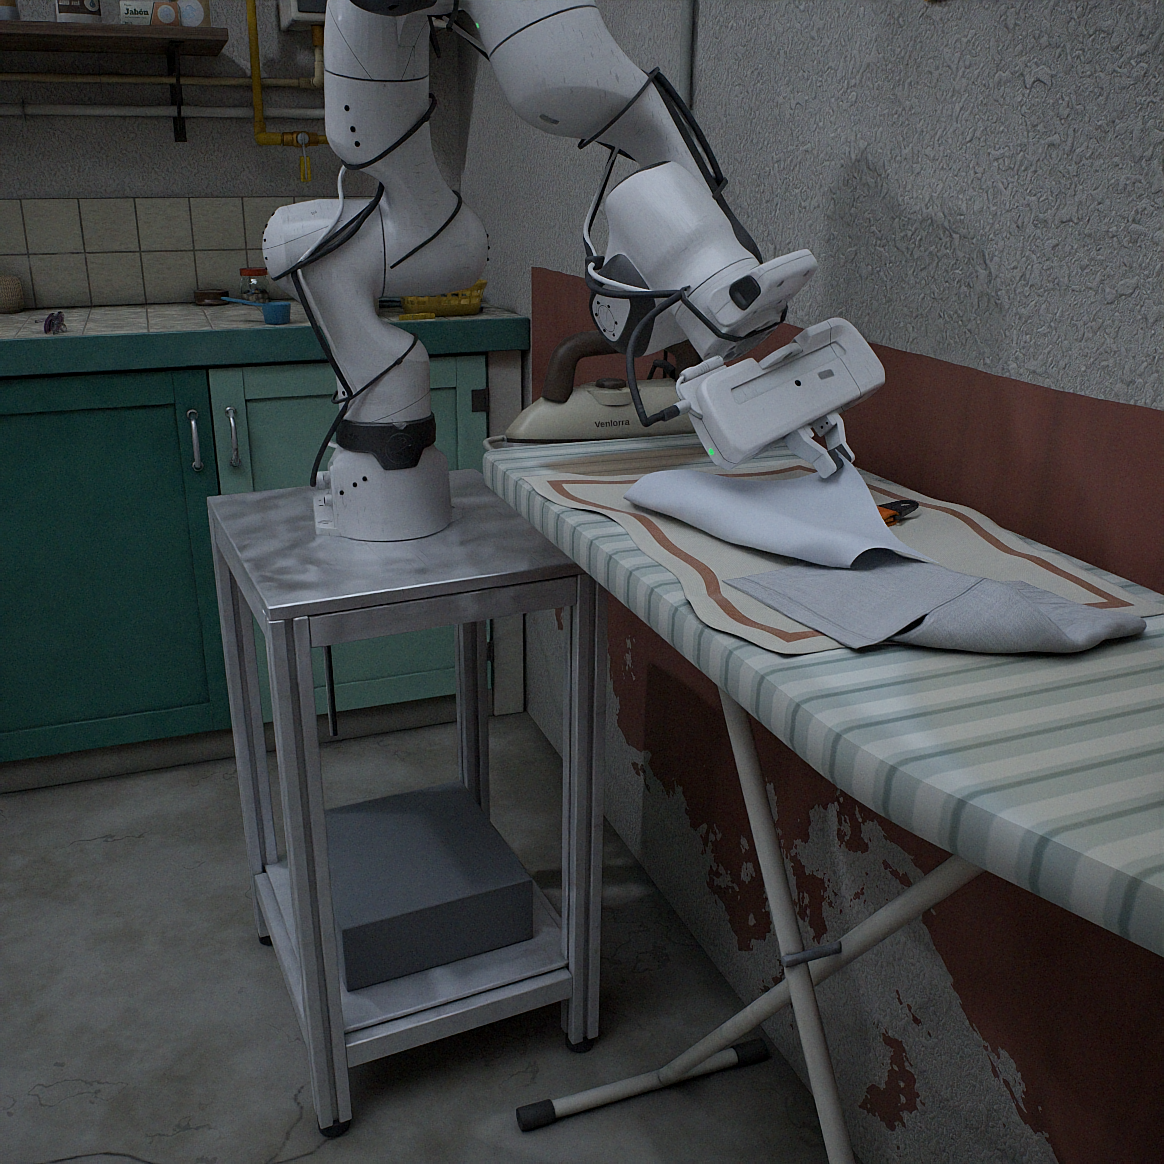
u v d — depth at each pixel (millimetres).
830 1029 1375
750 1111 1412
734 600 758
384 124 1124
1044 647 675
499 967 1449
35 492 1941
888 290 1099
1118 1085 925
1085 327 869
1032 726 595
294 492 1503
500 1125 1387
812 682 646
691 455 1173
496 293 2332
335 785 2167
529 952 1478
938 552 870
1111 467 861
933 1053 1174
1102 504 874
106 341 1879
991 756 564
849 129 1126
